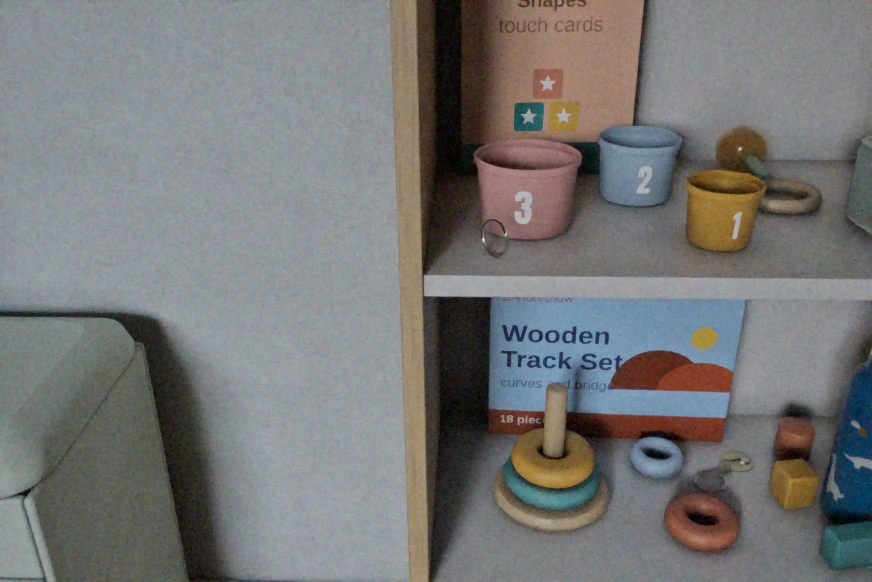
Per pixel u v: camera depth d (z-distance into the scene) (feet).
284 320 3.348
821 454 3.118
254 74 2.920
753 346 3.215
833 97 2.788
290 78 2.921
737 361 3.247
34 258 3.277
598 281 2.077
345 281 3.259
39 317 3.212
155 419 3.409
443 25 2.743
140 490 3.243
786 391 3.296
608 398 3.142
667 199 2.534
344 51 2.871
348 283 3.263
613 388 3.121
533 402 3.178
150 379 3.502
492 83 2.644
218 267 3.258
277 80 2.926
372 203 3.112
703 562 2.636
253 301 3.317
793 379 3.271
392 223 3.143
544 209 2.235
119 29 2.873
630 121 2.700
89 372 2.857
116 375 3.003
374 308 3.306
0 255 3.278
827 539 2.608
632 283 2.075
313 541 3.856
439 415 3.199
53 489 2.569
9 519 2.480
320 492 3.727
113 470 2.997
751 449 3.150
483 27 2.569
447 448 3.178
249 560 3.926
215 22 2.848
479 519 2.826
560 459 2.795
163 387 3.517
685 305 2.949
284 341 3.391
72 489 2.691
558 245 2.249
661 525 2.790
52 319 3.159
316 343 3.389
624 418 3.176
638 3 2.540
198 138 3.032
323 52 2.876
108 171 3.103
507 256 2.188
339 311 3.319
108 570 2.964
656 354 3.043
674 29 2.715
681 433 3.187
